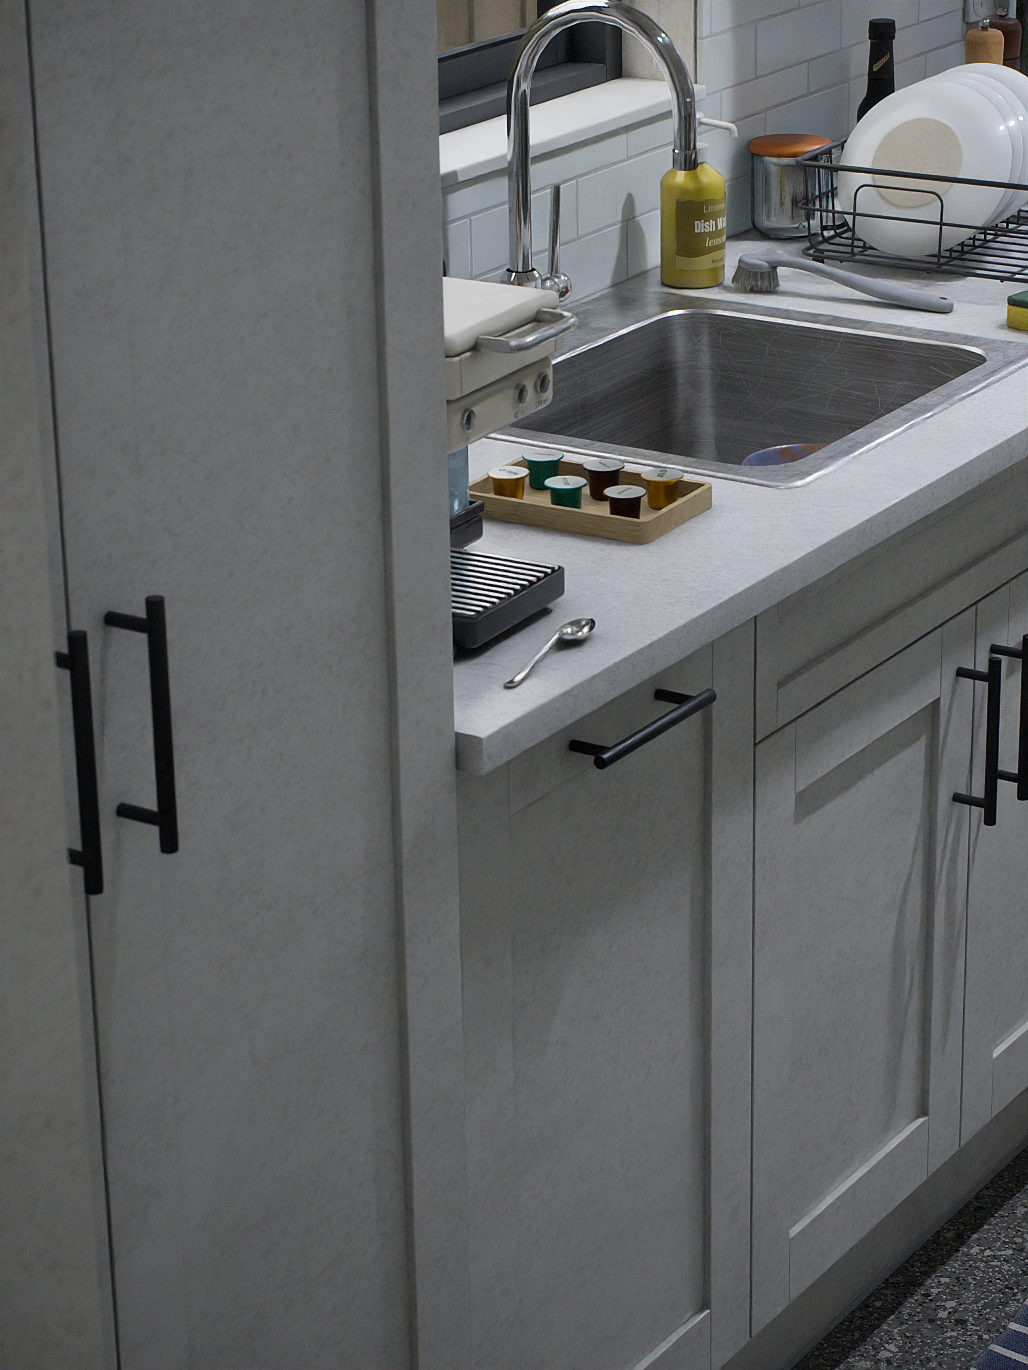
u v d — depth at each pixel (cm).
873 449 313.0
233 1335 240.3
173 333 214.4
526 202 340.1
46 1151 151.8
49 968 149.6
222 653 224.7
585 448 313.4
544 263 358.4
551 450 303.2
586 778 271.6
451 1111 258.0
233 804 228.8
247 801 230.1
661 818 283.2
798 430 357.6
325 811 238.1
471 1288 269.4
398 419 235.5
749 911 297.9
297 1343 247.4
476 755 249.2
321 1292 248.9
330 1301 250.1
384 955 247.8
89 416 207.7
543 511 292.7
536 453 302.4
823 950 313.6
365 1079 248.7
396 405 235.0
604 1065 282.7
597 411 350.1
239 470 222.7
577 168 360.5
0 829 145.1
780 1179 312.9
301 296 224.9
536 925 269.2
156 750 213.2
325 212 225.5
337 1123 246.6
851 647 305.4
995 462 314.3
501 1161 269.7
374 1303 255.3
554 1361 284.6
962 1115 345.8
